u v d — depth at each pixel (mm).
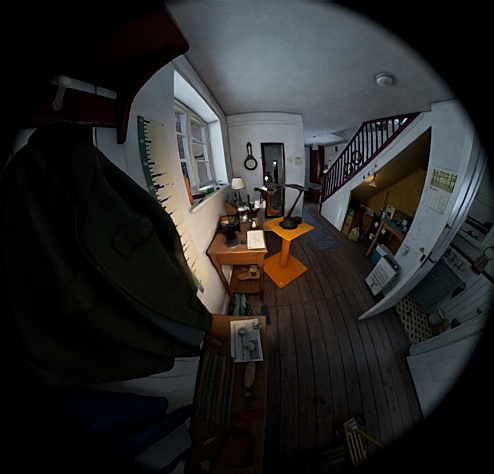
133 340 96
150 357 123
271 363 594
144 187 270
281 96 646
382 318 501
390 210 1015
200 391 206
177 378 183
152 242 227
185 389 168
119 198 126
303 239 2065
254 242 790
